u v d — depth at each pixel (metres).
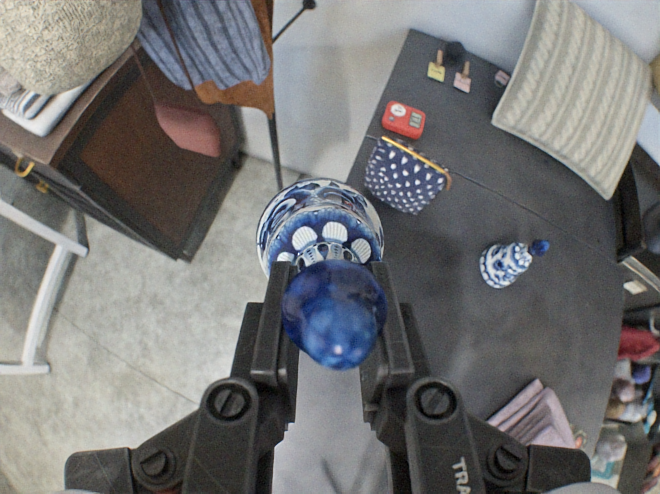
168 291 1.370
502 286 0.435
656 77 0.316
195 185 1.125
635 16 0.264
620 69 0.349
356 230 0.105
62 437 1.056
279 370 0.061
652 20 0.236
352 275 0.064
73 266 1.349
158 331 1.311
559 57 0.399
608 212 0.524
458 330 0.424
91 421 1.124
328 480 0.350
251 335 0.075
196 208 1.208
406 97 0.543
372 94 0.927
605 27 0.347
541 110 0.470
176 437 0.050
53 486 0.926
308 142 1.321
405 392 0.062
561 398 0.398
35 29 0.094
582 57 0.374
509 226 0.481
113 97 0.532
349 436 0.372
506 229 0.478
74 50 0.135
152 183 0.845
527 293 0.449
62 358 1.197
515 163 0.523
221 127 1.129
